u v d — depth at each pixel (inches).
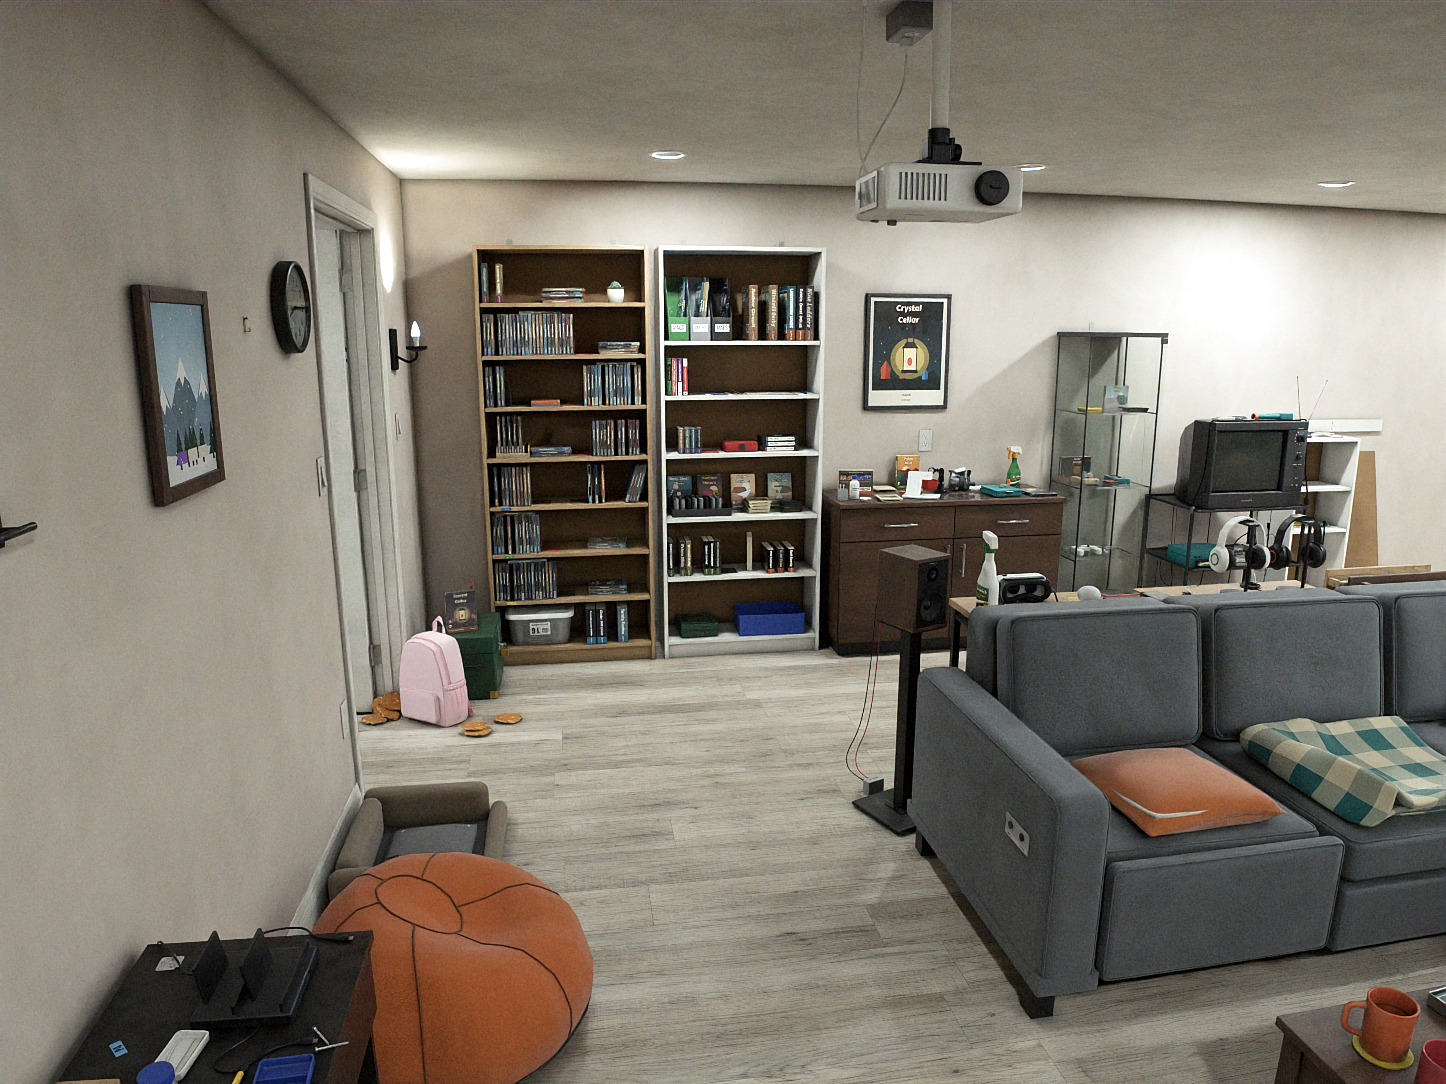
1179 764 95.32
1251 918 88.02
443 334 181.26
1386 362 214.48
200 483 73.85
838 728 156.13
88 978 54.87
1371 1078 58.03
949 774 106.23
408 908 84.75
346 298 148.70
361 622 158.16
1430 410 219.10
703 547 187.68
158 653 67.38
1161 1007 89.73
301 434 106.22
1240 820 90.51
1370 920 90.55
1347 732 107.15
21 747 49.56
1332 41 87.80
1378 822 89.41
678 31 89.09
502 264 179.17
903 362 196.08
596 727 156.74
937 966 96.69
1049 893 84.22
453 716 156.63
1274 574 211.58
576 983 84.65
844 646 191.11
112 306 61.79
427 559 189.76
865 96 114.43
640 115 124.73
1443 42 86.18
